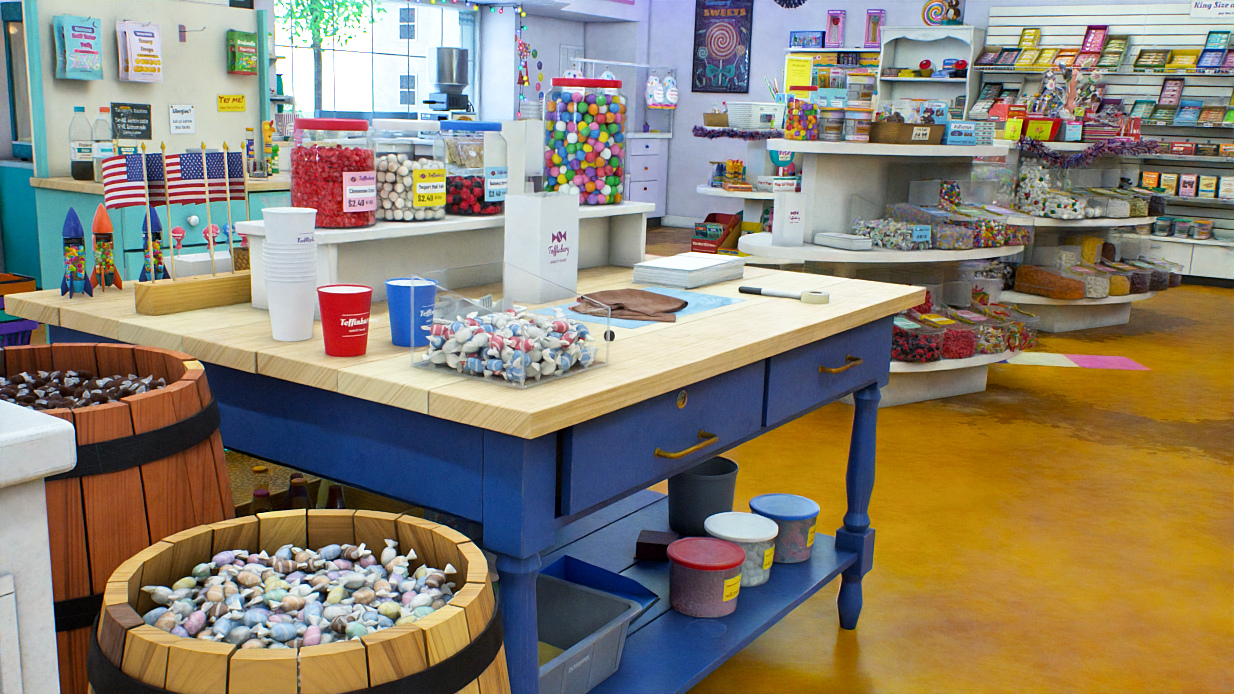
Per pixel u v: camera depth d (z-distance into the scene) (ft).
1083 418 15.166
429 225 6.673
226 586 4.182
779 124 24.821
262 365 5.447
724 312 6.958
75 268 6.630
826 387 7.258
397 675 3.609
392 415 5.220
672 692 6.342
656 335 6.168
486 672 3.947
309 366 5.257
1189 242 28.146
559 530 8.696
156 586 4.262
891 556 10.163
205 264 7.307
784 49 34.201
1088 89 21.714
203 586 4.347
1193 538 10.879
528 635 5.077
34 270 20.497
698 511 8.627
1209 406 16.070
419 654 3.668
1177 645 8.619
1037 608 9.186
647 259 9.256
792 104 14.789
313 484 8.216
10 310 6.650
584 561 7.686
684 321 6.605
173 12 12.953
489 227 7.123
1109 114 21.520
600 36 37.785
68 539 4.333
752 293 7.671
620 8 35.973
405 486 5.245
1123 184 22.343
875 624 8.791
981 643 8.536
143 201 6.212
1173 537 10.886
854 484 8.413
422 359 5.178
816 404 7.314
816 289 7.992
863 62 33.469
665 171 37.742
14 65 20.715
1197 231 28.140
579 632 6.705
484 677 3.929
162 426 4.614
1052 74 21.824
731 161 24.650
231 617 3.917
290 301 5.627
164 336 5.847
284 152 23.416
